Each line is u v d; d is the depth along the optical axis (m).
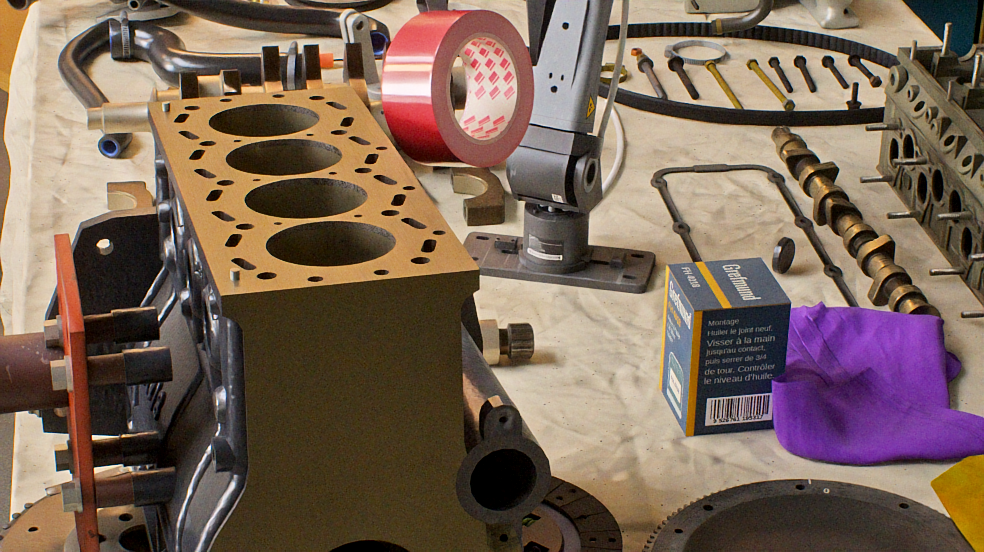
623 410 1.902
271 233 1.369
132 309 1.480
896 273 2.069
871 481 1.808
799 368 1.936
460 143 1.619
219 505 1.330
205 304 1.410
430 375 1.326
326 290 1.289
